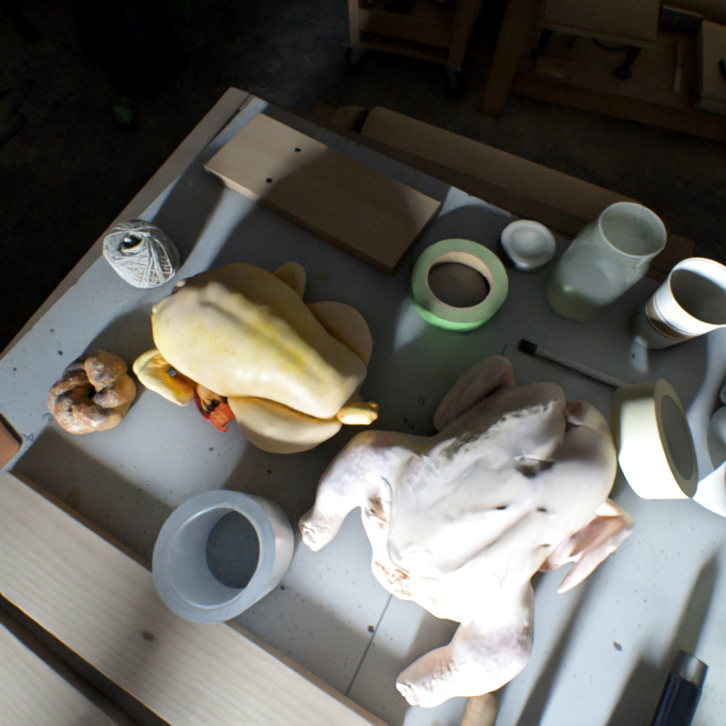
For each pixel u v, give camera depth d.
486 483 0.335
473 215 0.553
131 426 0.449
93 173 1.499
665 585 0.405
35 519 0.398
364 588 0.400
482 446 0.350
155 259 0.473
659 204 1.494
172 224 0.541
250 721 0.347
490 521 0.327
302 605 0.394
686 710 0.342
